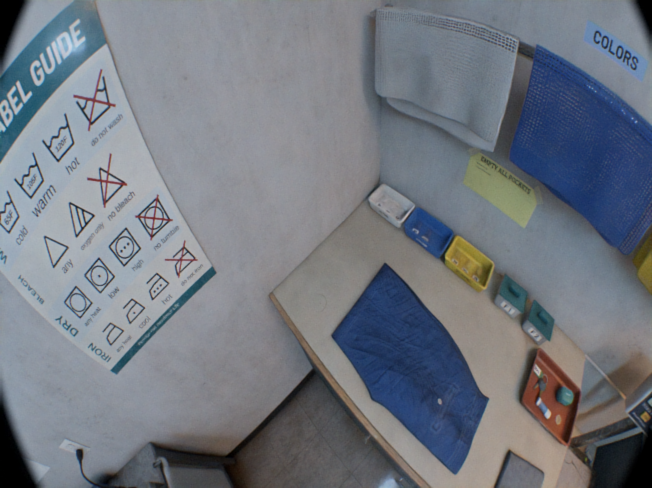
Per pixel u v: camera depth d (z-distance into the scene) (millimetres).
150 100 283
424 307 636
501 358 497
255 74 411
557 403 356
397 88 555
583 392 400
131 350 406
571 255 389
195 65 317
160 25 238
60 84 140
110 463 401
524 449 334
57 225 200
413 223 825
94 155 232
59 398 230
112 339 354
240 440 1084
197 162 402
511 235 556
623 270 238
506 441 367
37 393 168
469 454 383
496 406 429
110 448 396
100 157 243
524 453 328
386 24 466
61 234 211
